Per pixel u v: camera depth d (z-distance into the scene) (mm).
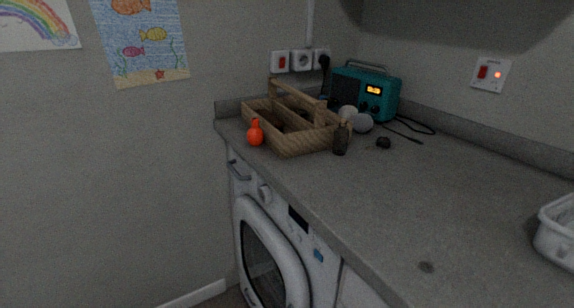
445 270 470
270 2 958
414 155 819
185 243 1218
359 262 495
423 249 509
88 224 974
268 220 883
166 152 1003
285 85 905
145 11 794
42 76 746
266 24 984
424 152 837
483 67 824
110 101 848
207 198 1175
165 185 1055
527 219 587
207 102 999
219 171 1148
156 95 905
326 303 718
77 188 907
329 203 619
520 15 745
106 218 996
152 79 878
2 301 945
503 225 569
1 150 771
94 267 1054
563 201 531
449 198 643
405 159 797
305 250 747
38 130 792
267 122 820
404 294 430
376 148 852
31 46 711
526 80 765
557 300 430
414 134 948
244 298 1431
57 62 749
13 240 881
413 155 819
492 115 851
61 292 1032
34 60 726
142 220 1070
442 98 966
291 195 652
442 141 906
